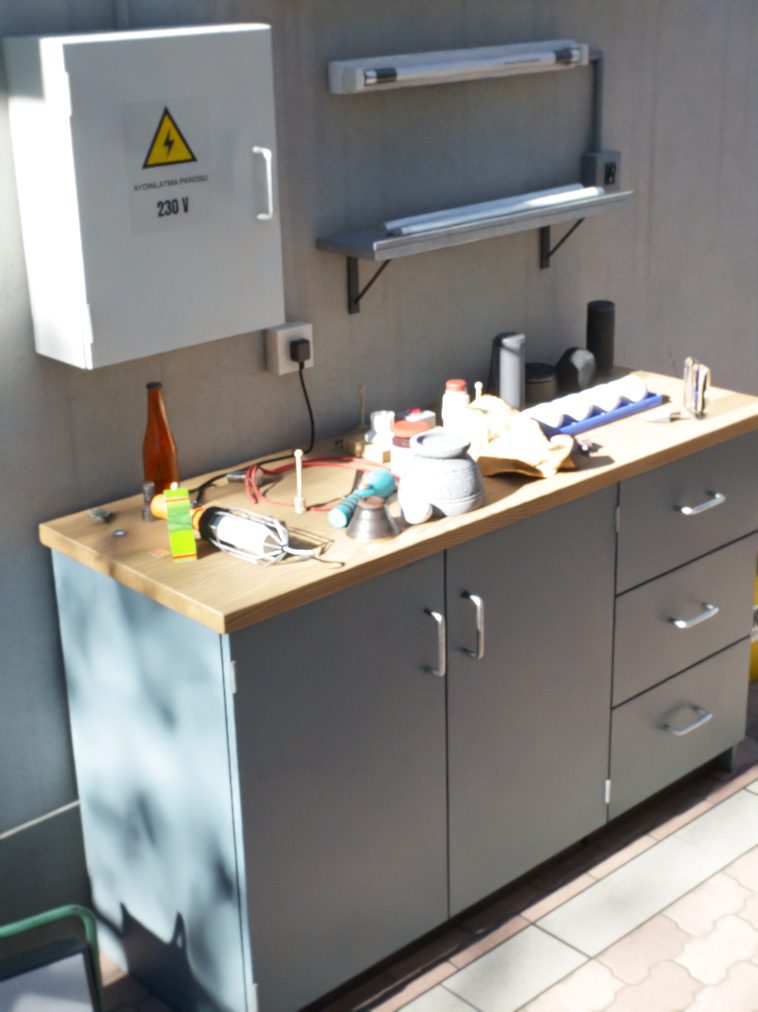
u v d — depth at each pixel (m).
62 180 2.282
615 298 3.491
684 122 3.503
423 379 3.123
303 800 2.437
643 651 3.006
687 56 3.450
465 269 3.127
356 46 2.783
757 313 3.909
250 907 2.414
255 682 2.298
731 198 3.704
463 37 2.961
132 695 2.503
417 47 2.886
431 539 2.461
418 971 2.788
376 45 2.815
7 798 2.668
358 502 2.457
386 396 3.062
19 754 2.662
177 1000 2.676
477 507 2.562
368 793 2.542
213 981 2.555
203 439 2.768
